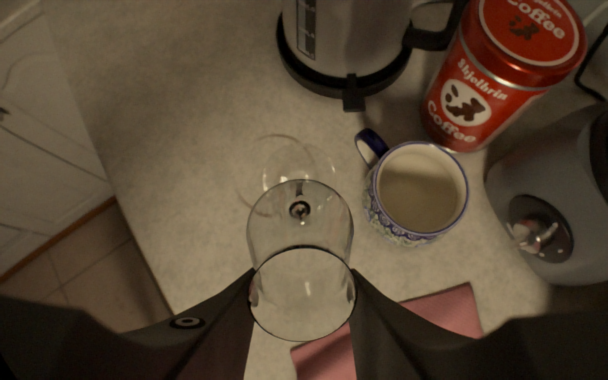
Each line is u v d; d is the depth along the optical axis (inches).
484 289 13.56
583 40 9.87
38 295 44.23
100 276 45.78
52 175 33.44
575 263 10.95
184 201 14.60
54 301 44.12
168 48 17.46
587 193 9.88
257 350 12.60
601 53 16.86
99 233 47.97
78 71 16.91
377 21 12.81
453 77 11.95
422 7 18.76
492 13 10.12
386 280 13.64
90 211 47.46
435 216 13.98
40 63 23.62
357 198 14.82
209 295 13.27
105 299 44.69
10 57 21.43
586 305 13.31
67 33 17.83
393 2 12.40
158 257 13.73
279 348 12.65
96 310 44.08
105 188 41.46
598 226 9.82
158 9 18.42
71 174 35.35
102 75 16.82
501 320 13.13
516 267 13.88
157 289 45.59
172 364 2.14
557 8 10.32
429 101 14.55
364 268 13.79
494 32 9.85
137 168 15.08
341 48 13.81
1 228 33.26
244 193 14.79
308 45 14.30
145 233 14.06
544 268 12.54
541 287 13.59
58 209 38.22
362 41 13.52
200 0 18.67
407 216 14.28
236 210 14.52
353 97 14.77
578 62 9.57
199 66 17.08
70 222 41.83
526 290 13.55
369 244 14.13
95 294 44.85
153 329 2.68
